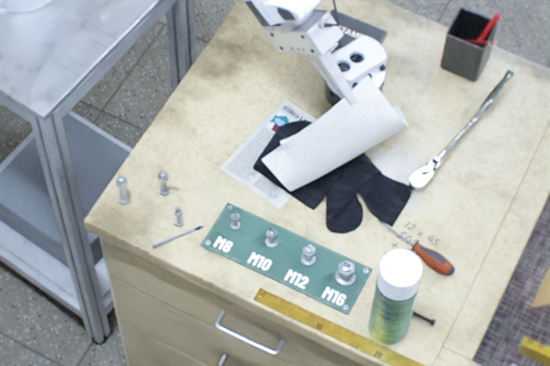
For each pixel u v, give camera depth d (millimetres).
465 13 2061
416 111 2054
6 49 2133
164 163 2002
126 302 2165
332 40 1741
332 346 1843
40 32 2153
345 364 1905
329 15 1732
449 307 1856
